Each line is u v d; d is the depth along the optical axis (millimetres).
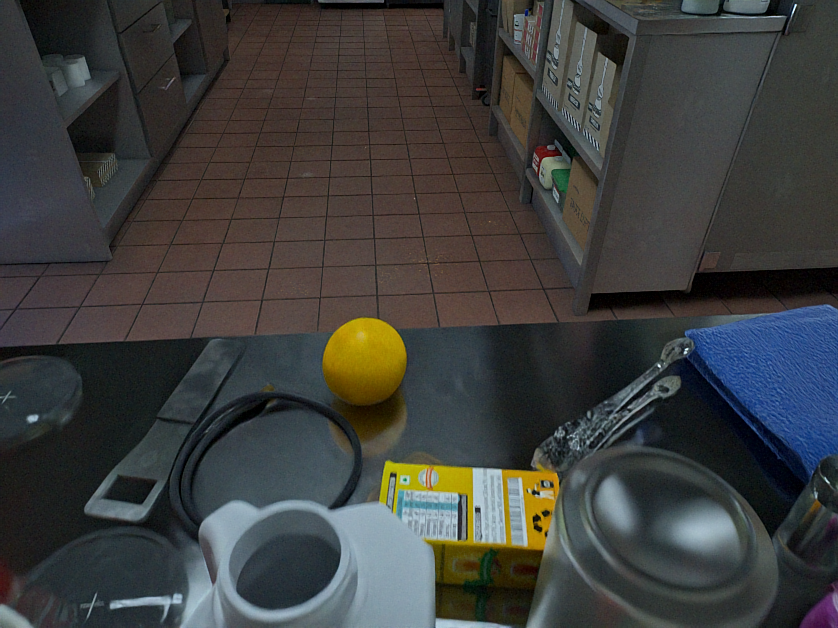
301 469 409
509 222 2565
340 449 423
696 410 457
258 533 196
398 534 225
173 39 3241
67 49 2453
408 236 2462
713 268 1974
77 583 346
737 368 466
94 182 2498
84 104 2187
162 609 334
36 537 368
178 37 3654
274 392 449
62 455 417
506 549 321
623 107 1619
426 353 506
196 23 3631
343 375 423
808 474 395
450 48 4785
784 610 338
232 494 393
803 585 350
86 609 334
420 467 360
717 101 1636
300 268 2261
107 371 484
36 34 2414
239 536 188
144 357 498
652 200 1801
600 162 1827
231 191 2768
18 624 194
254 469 409
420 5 6188
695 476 204
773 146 1731
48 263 2266
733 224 1878
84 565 354
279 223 2535
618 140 1673
